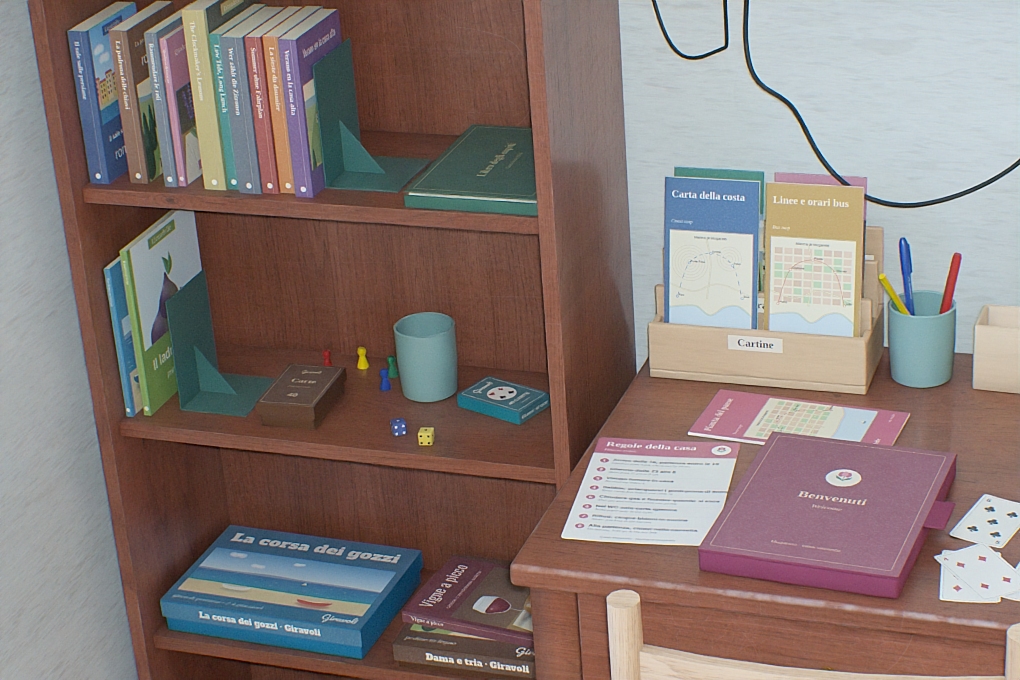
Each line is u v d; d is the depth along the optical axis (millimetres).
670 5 2421
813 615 2015
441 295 2652
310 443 2522
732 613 2061
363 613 2657
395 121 2573
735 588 2040
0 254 2474
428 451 2484
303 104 2360
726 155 2474
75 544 2682
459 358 2681
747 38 2287
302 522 2867
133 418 2610
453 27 2498
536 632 2147
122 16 2482
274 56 2354
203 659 2864
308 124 2376
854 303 2370
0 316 2484
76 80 2441
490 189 2335
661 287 2440
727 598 2038
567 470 2397
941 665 2009
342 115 2448
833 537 2063
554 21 2222
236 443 2558
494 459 2456
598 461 2278
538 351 2639
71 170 2457
